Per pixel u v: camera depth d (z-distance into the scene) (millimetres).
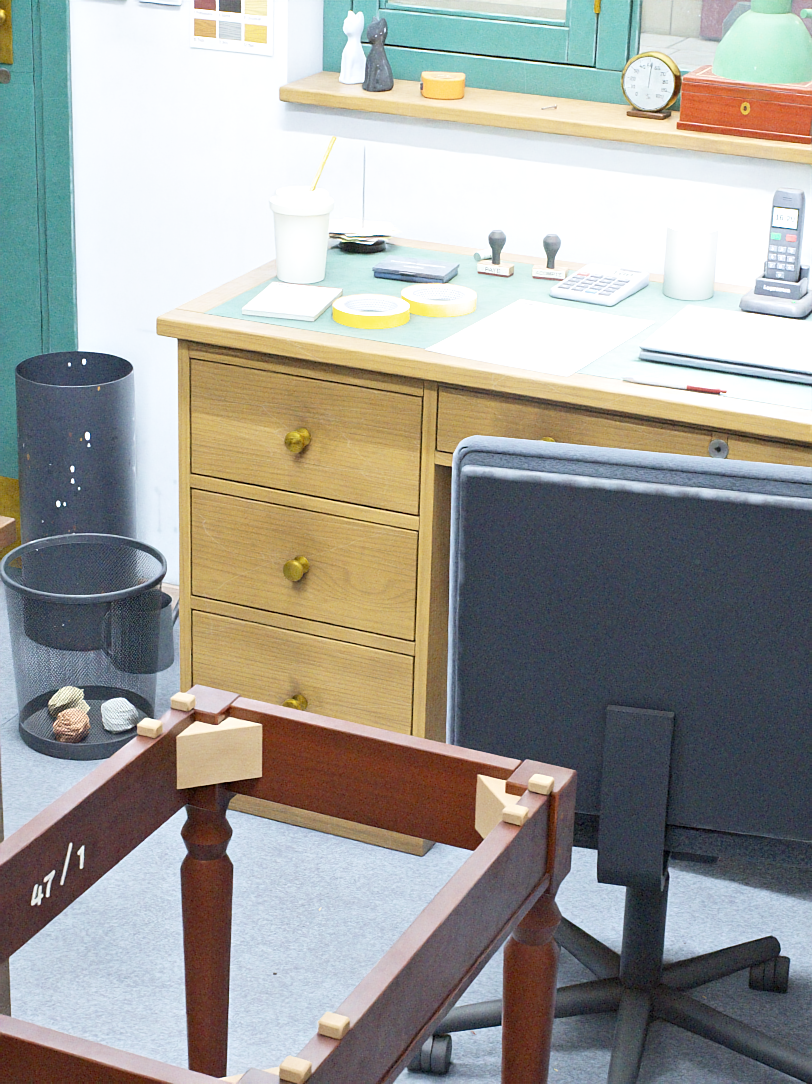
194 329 3222
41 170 3977
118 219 3946
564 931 3036
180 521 3371
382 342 3159
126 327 4012
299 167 3771
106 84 3867
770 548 2332
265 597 3354
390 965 1821
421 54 3753
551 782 2091
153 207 3909
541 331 3226
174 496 4089
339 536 3267
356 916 3229
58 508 3917
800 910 3278
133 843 2163
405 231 3731
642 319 3299
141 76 3835
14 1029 1725
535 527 2378
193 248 3904
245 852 3386
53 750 3638
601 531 2364
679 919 3246
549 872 2126
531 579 2406
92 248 3987
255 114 3772
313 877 3325
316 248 3405
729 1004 3051
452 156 3653
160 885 3292
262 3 3699
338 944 3160
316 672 3361
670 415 2970
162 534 4127
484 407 3105
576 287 3387
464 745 2513
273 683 3399
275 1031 2963
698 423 2959
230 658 3416
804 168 3427
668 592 2378
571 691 2455
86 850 2081
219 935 2330
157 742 2171
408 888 3304
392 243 3652
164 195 3893
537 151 3592
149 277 3959
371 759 2195
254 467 3287
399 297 3369
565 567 2391
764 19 2963
